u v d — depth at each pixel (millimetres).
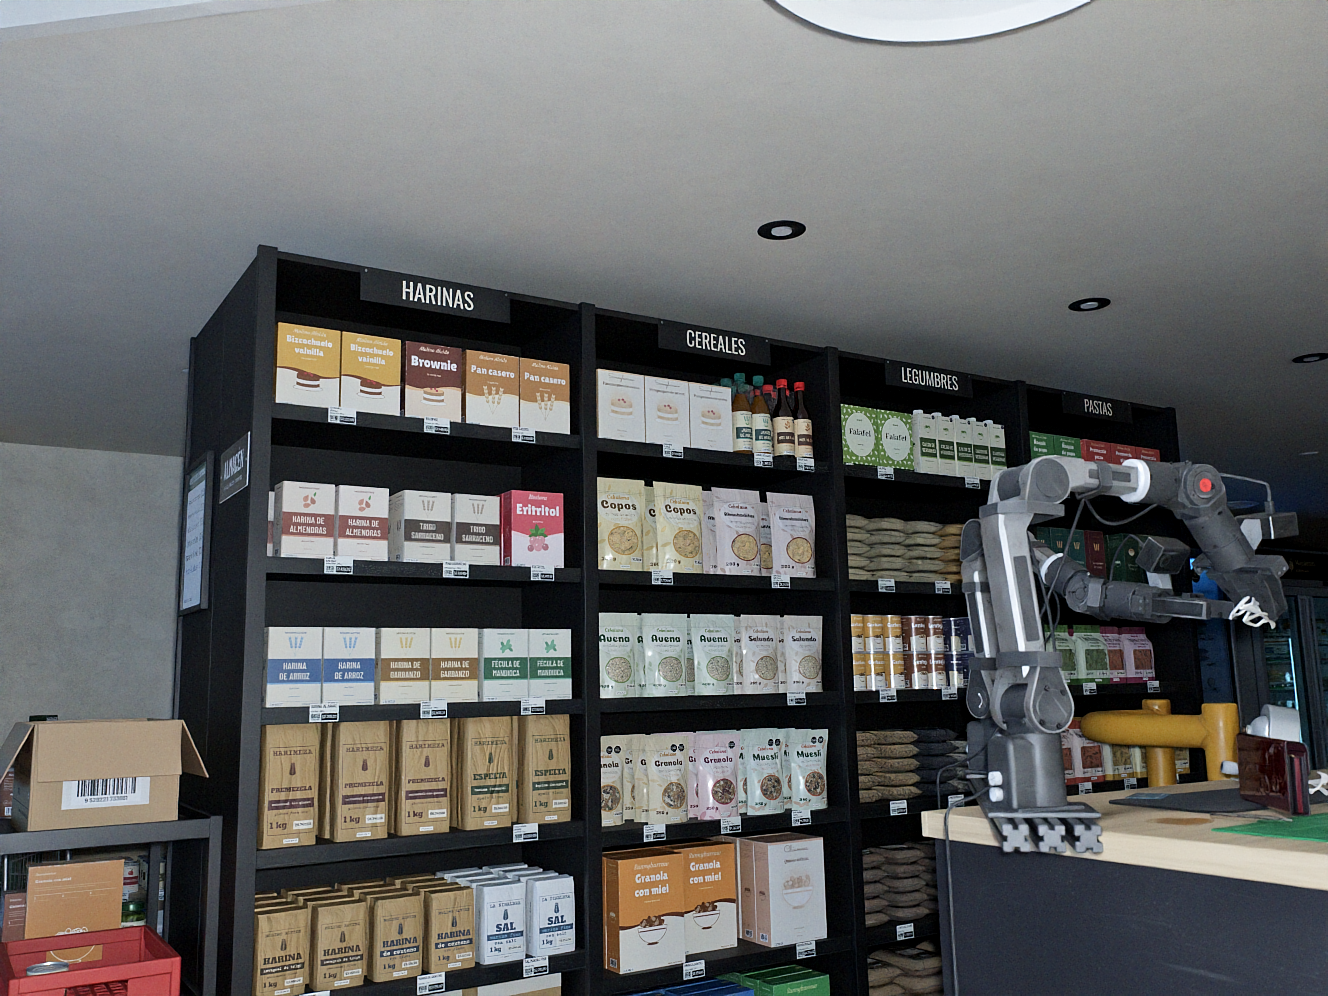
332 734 2559
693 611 3483
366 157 2410
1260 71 2147
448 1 1871
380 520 2641
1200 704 4121
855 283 3240
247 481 2523
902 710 3874
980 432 3774
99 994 2442
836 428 3384
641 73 2104
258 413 2491
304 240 2844
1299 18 1975
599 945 2731
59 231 2755
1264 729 2041
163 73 2068
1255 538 1599
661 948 2863
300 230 2782
